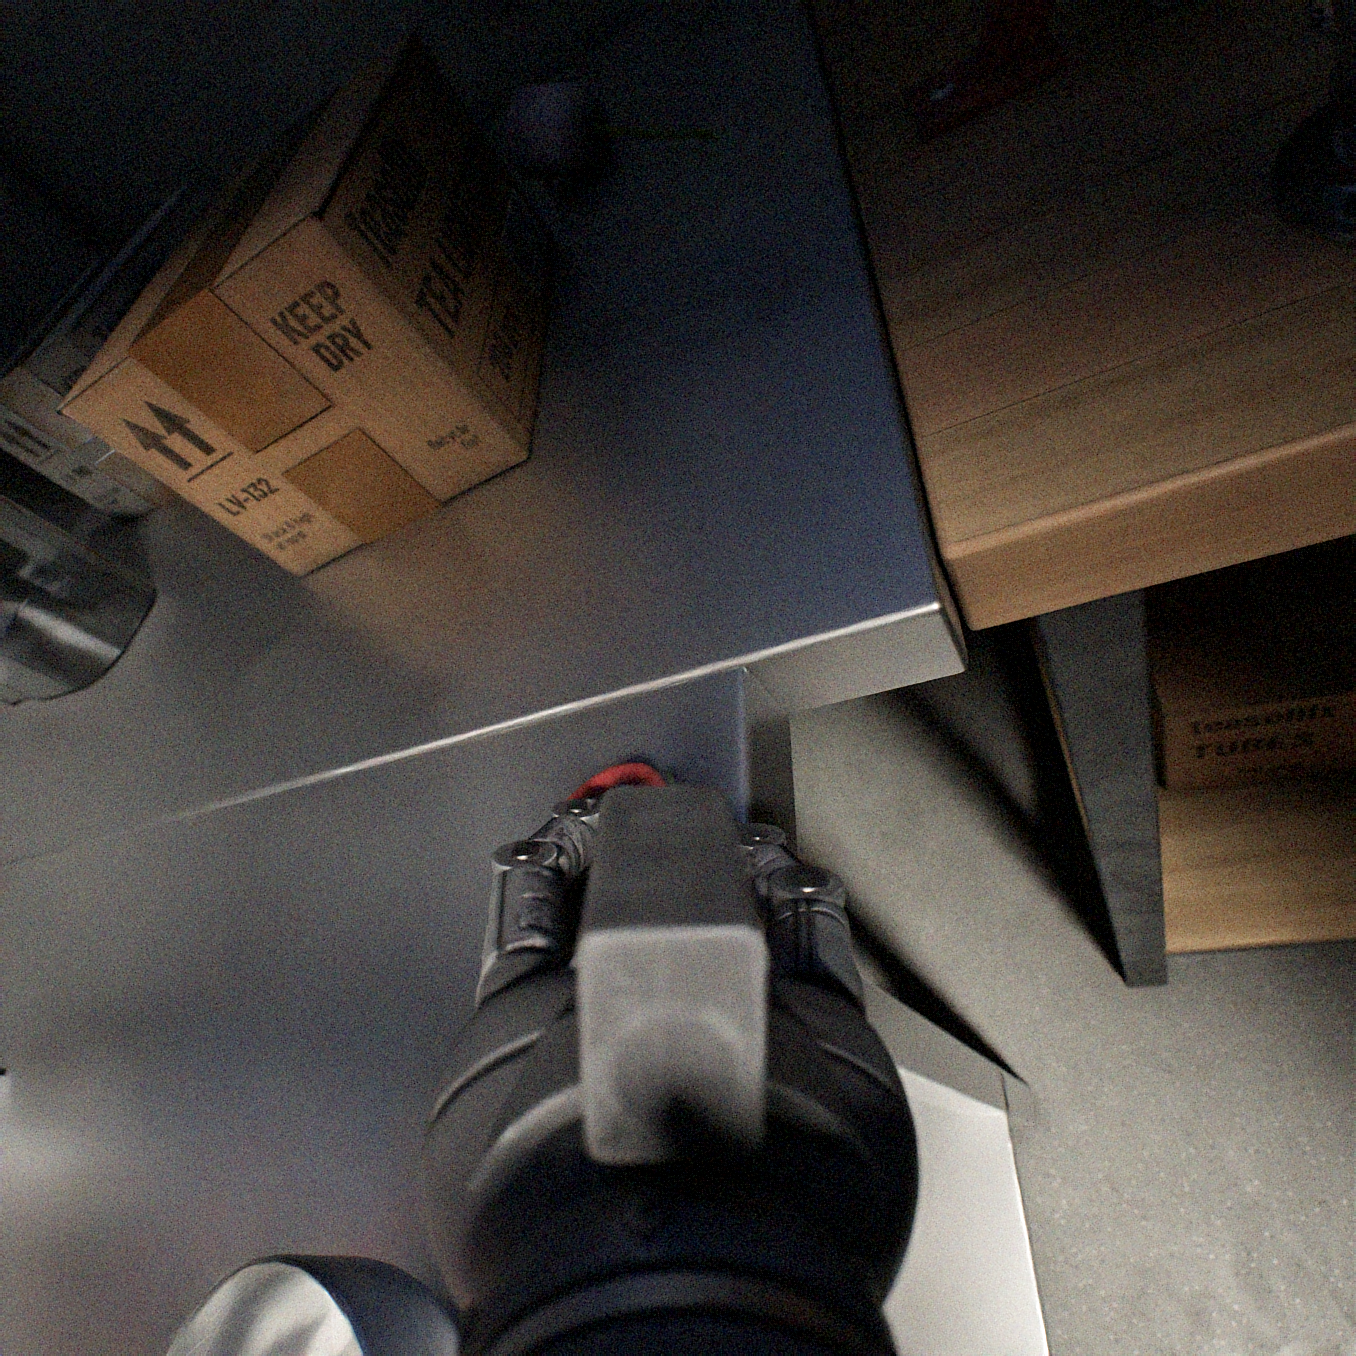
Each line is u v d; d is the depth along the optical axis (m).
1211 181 0.218
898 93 0.337
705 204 0.377
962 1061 0.570
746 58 0.452
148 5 0.630
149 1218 0.220
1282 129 0.215
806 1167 0.071
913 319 0.253
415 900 0.231
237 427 0.312
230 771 0.326
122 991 0.284
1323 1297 0.670
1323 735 0.650
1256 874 0.705
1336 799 0.703
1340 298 0.179
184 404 0.303
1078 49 0.286
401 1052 0.205
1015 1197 0.648
